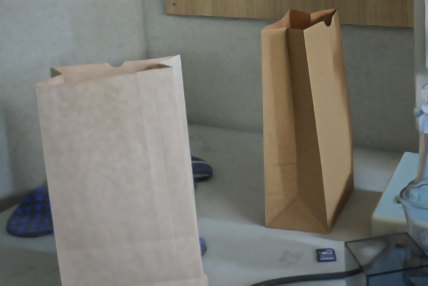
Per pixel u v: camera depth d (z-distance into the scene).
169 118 0.874
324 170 1.075
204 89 1.543
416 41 1.101
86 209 0.869
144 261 0.889
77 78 0.928
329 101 1.103
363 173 1.282
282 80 1.077
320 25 1.079
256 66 1.475
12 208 1.217
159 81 0.868
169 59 0.930
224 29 1.493
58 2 1.373
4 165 1.284
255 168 1.326
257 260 1.021
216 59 1.515
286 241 1.068
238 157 1.379
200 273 0.902
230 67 1.503
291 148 1.094
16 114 1.302
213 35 1.508
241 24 1.473
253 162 1.352
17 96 1.302
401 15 1.302
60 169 0.860
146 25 1.581
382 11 1.316
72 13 1.405
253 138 1.469
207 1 1.480
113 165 0.865
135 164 0.870
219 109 1.535
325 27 1.091
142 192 0.877
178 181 0.885
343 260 1.010
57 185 0.863
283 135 1.088
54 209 0.866
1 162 1.279
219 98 1.530
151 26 1.575
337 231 1.089
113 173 0.867
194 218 0.893
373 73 1.363
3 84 1.275
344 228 1.097
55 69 0.924
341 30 1.377
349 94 1.393
